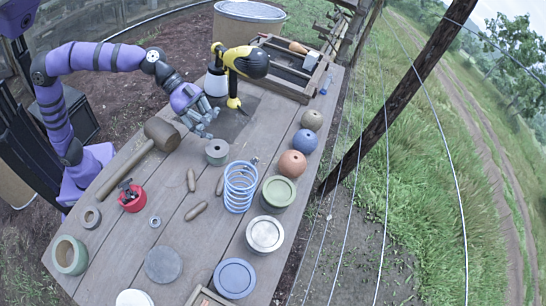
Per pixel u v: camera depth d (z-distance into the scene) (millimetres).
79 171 555
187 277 398
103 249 366
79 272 296
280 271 459
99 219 394
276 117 775
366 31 2730
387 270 1311
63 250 305
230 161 613
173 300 357
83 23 2702
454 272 1358
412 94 783
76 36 1646
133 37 2354
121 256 374
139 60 388
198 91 486
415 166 2054
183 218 479
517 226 2169
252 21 1208
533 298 1201
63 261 291
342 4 1725
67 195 572
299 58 1070
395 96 834
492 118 5648
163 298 352
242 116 736
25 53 260
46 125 360
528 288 1357
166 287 369
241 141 668
